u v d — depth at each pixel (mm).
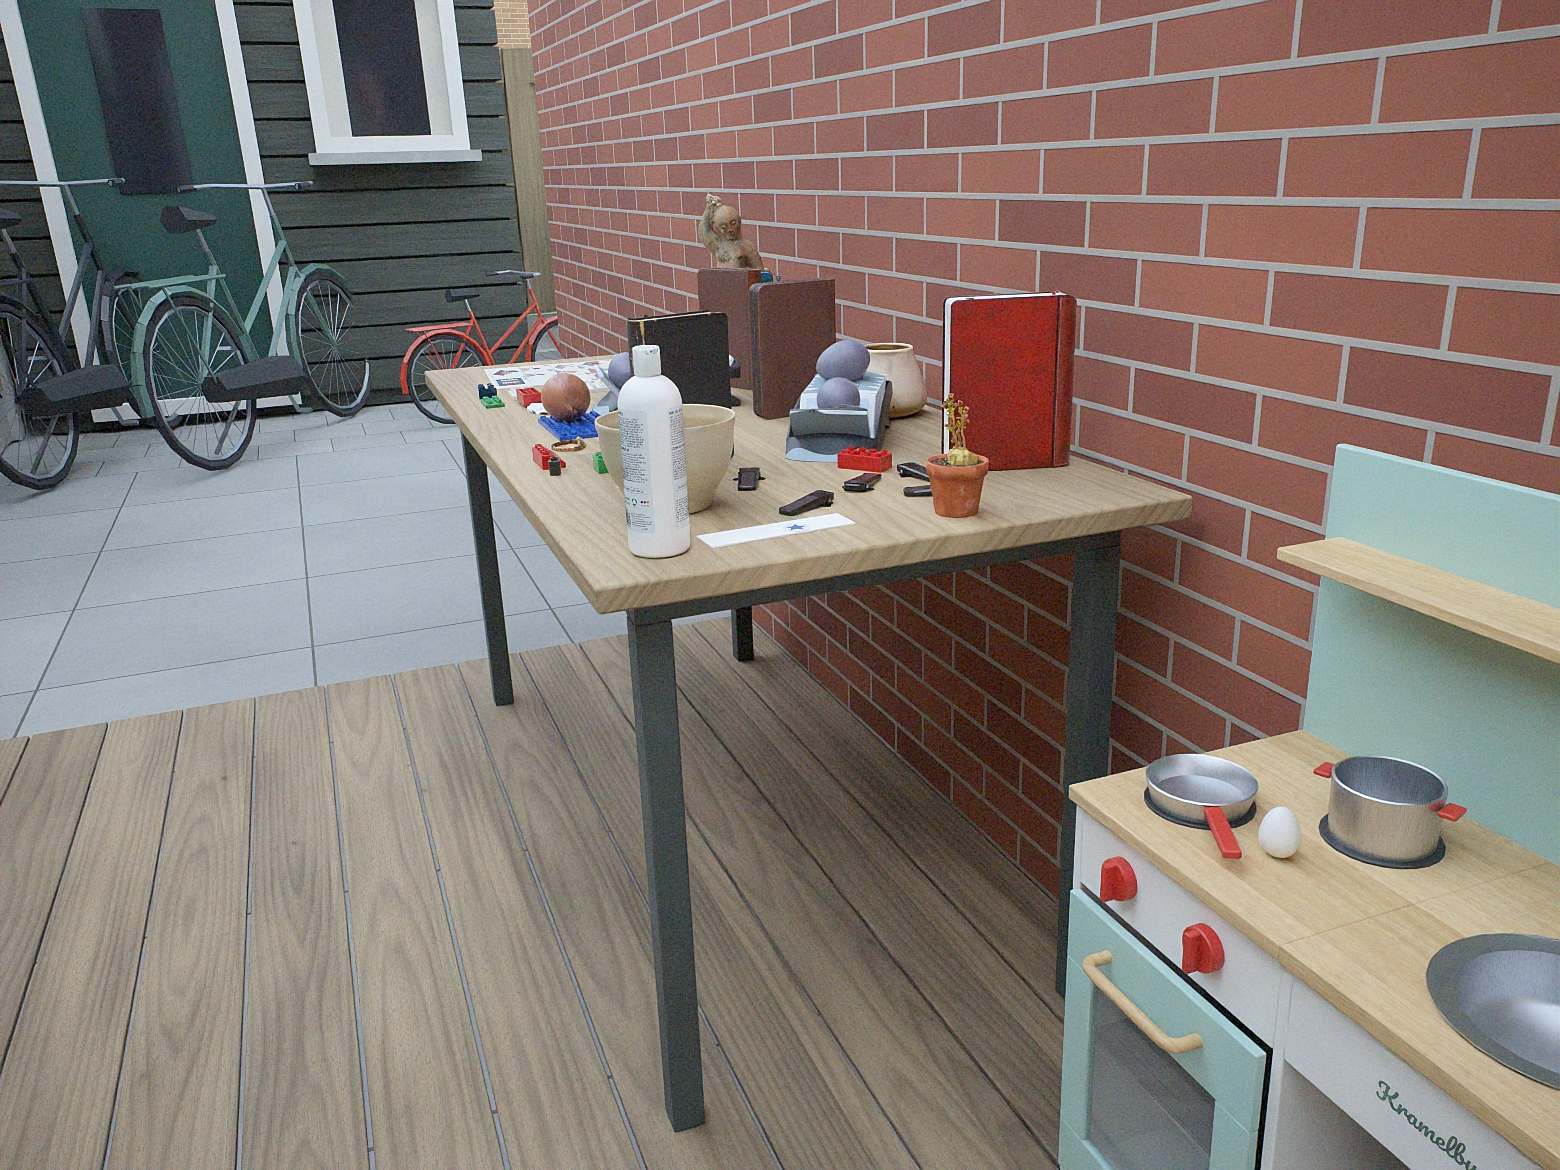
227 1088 1568
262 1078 1582
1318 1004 924
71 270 5493
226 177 5650
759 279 2093
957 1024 1629
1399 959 919
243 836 2163
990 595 1935
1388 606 1154
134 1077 1594
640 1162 1440
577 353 4570
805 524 1330
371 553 3797
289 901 1963
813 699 2625
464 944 1836
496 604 2579
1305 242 1234
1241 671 1417
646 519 1225
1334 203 1194
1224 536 1409
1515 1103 782
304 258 5875
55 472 4743
